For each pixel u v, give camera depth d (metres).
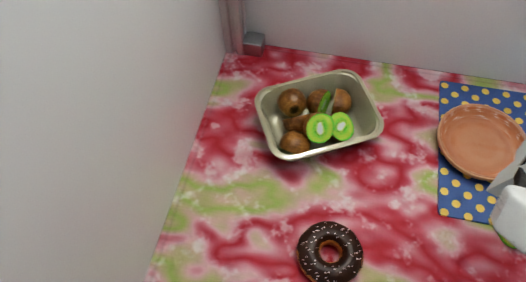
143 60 0.524
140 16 0.495
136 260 0.618
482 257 0.671
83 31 0.391
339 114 0.766
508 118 0.768
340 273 0.623
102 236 0.501
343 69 0.795
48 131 0.367
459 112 0.787
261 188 0.740
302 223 0.706
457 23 0.756
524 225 0.366
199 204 0.727
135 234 0.597
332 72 0.792
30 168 0.353
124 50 0.472
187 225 0.708
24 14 0.315
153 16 0.529
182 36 0.638
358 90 0.785
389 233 0.694
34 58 0.334
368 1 0.757
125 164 0.526
